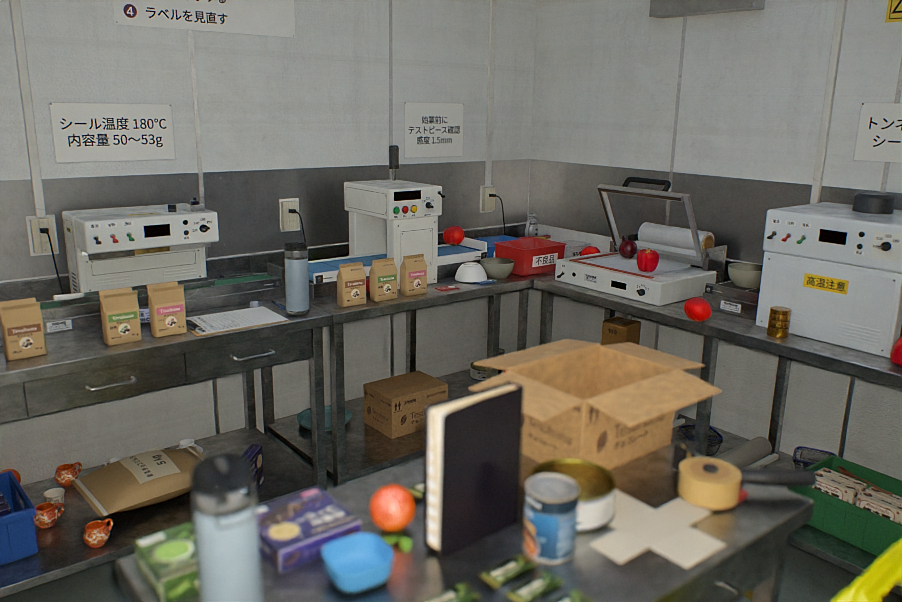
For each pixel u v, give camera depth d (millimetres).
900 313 2263
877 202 2442
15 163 2554
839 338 2390
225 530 974
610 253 3349
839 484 2528
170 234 2529
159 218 2496
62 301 2386
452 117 3669
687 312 2628
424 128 3578
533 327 4232
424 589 1156
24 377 2067
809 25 2827
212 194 3003
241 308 2705
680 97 3296
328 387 3545
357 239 3189
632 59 3460
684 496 1422
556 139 3892
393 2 3338
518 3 3786
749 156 3088
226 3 2881
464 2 3578
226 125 2982
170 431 3099
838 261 2360
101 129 2696
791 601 2499
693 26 3197
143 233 2473
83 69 2625
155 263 2652
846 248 2334
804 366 3038
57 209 2664
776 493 1465
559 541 1222
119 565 1205
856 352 2336
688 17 3209
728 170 3170
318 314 2646
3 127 2511
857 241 2306
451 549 1245
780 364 3048
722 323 2627
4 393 2073
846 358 2277
